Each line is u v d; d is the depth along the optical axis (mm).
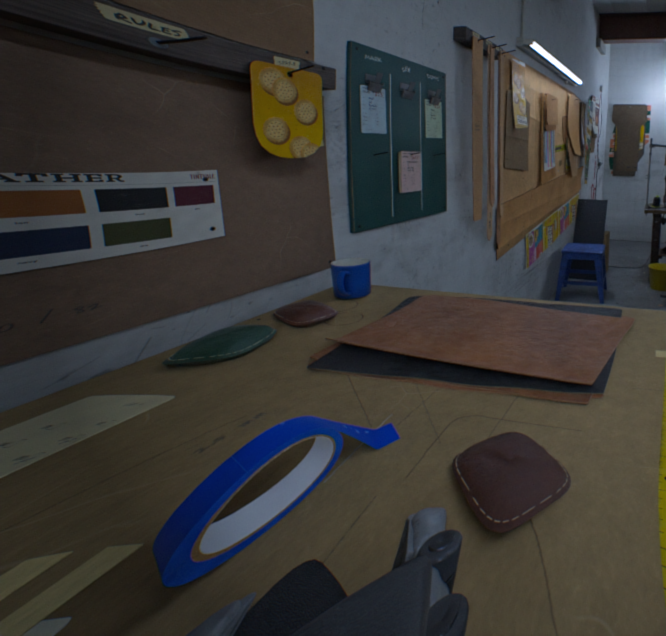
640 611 336
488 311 874
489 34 1832
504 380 612
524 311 878
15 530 459
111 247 631
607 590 342
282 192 888
